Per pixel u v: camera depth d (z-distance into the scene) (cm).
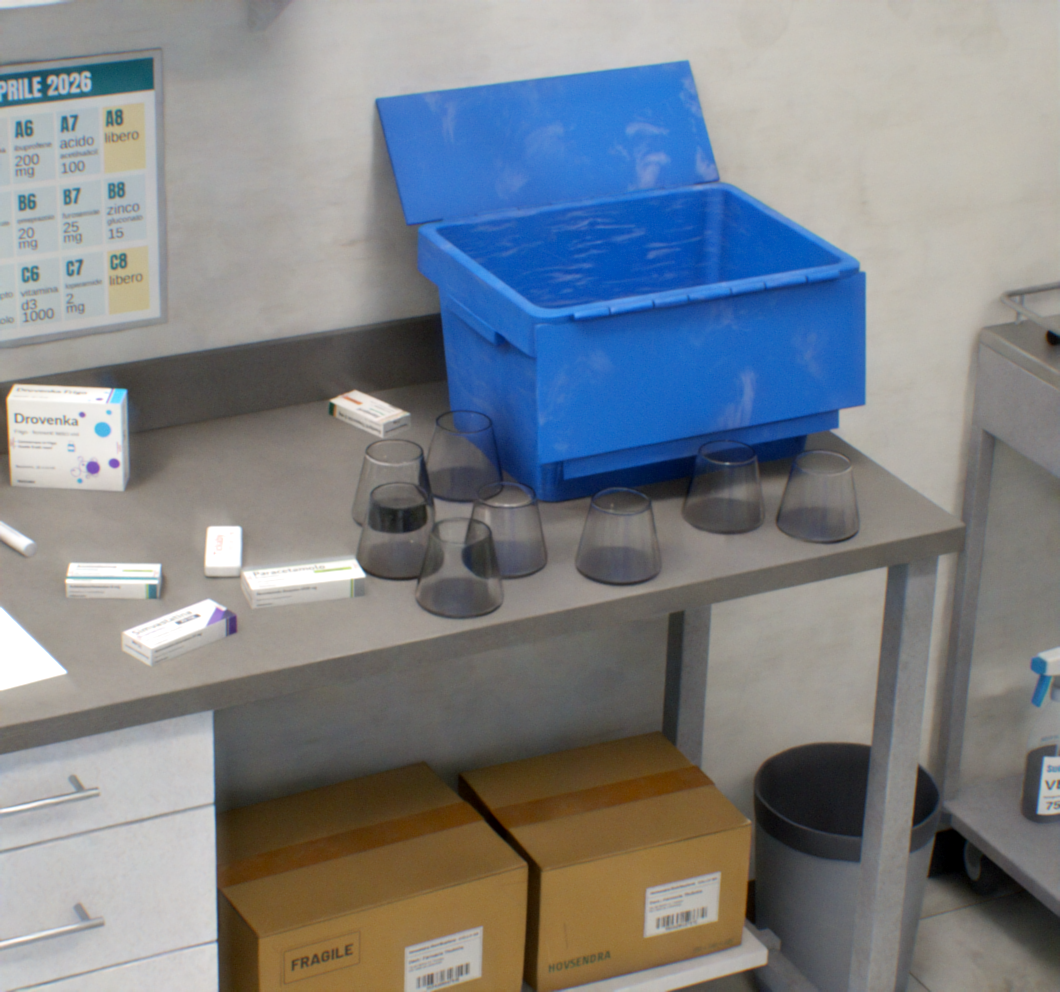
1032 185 377.7
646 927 354.4
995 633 406.7
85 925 283.8
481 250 329.5
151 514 311.7
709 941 359.8
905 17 358.1
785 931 382.1
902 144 365.6
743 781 396.4
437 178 329.9
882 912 338.6
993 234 378.0
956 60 364.2
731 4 346.0
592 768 365.2
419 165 329.3
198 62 318.0
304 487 318.8
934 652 402.9
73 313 322.5
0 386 321.1
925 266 375.1
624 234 337.4
